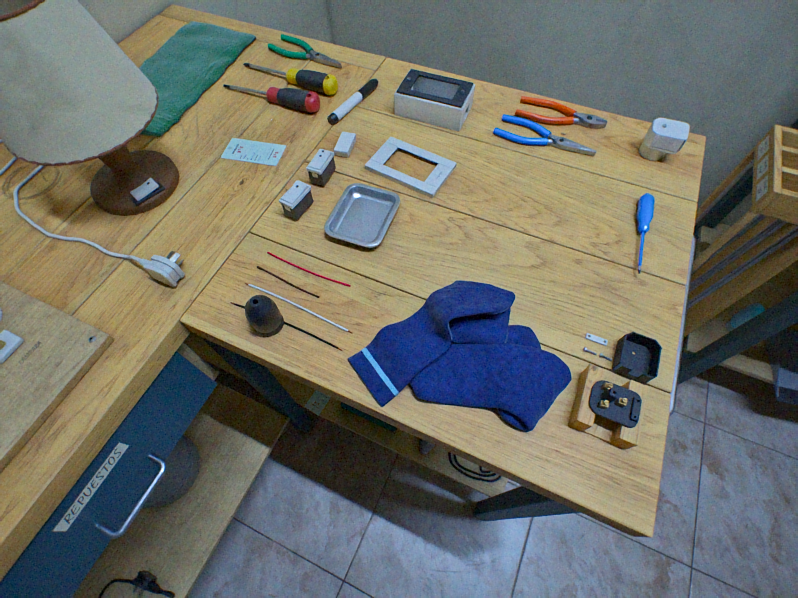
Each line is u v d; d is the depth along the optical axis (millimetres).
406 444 1087
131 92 510
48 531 471
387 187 645
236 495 1034
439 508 1208
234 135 711
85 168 678
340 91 766
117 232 610
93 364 507
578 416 439
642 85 1247
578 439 453
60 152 487
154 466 610
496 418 466
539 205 620
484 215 612
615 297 540
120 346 519
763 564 1125
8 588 448
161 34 873
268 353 510
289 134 709
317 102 719
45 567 486
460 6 1283
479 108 734
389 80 779
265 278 565
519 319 527
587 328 519
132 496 588
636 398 439
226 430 1114
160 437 598
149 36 870
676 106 1255
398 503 1216
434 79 707
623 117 715
